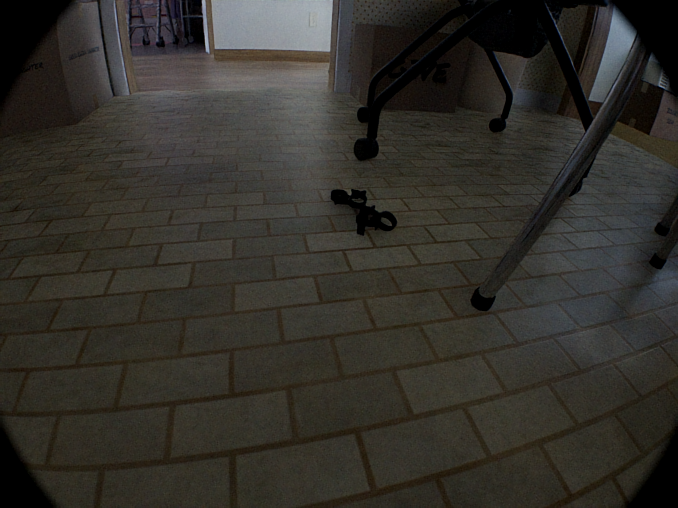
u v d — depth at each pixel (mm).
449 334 388
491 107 1482
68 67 911
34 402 272
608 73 1830
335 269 471
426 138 1042
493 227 605
